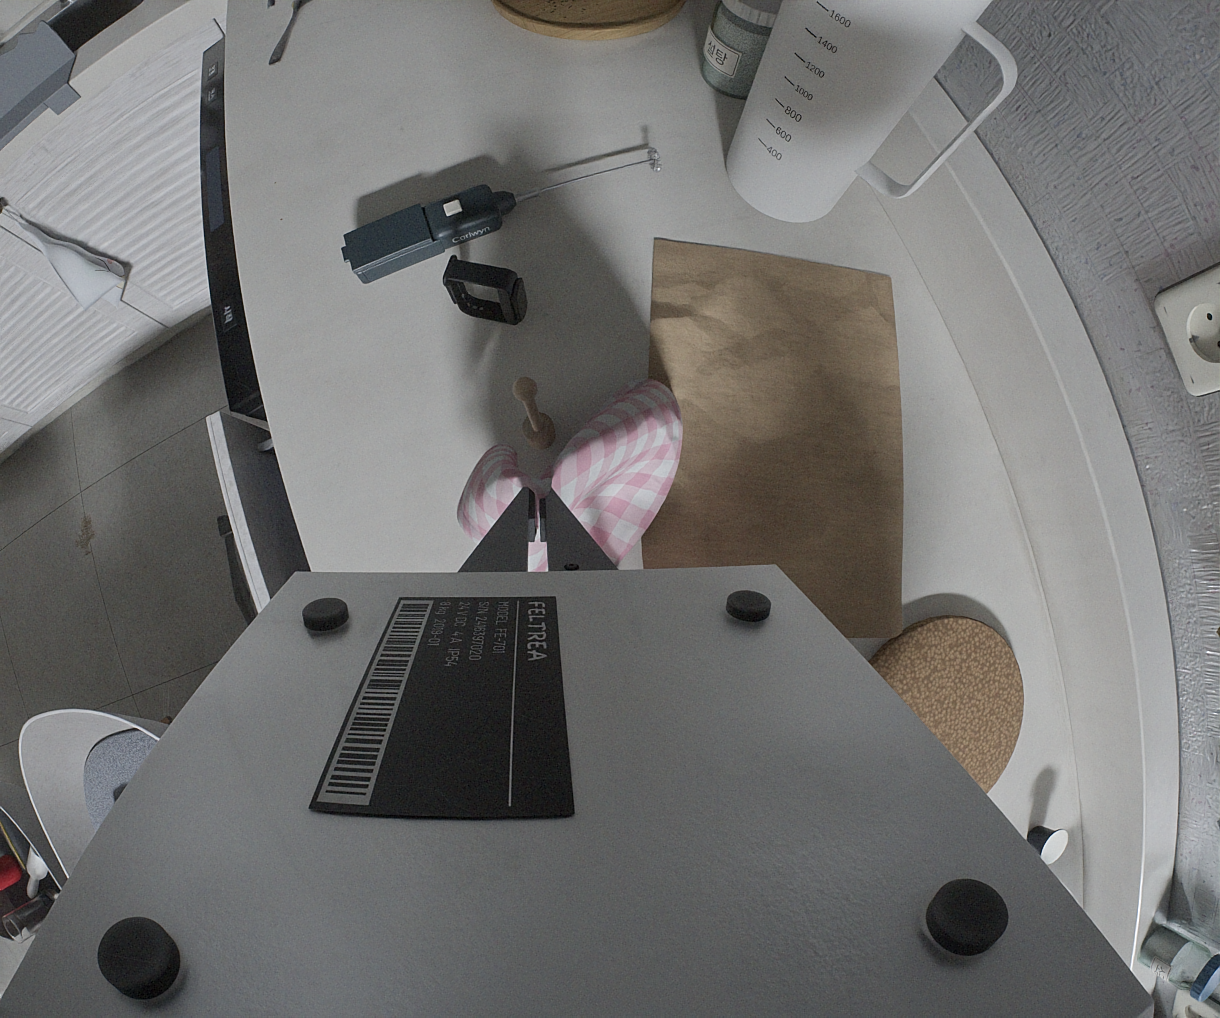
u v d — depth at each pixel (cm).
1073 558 33.6
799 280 38.7
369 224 34.6
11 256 55.6
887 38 19.8
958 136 23.9
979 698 35.8
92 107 44.5
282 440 35.3
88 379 102.3
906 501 37.8
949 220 33.7
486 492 21.8
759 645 6.3
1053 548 35.5
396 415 36.0
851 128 27.3
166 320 102.8
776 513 36.9
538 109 38.9
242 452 42.6
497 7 38.5
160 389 115.1
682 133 39.5
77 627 107.4
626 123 39.2
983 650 36.2
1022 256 30.8
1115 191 23.1
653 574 8.1
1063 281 31.1
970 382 39.1
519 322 37.1
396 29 39.2
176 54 46.7
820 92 25.4
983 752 35.5
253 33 38.5
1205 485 24.1
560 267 37.7
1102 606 31.5
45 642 105.8
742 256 38.5
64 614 107.3
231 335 42.6
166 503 112.8
